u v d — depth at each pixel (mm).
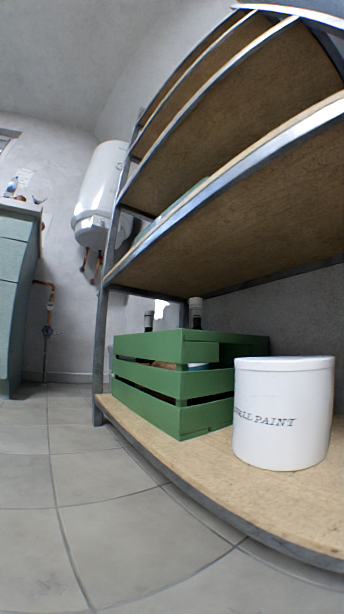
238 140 465
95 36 601
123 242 1705
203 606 62
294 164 197
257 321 609
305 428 195
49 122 1338
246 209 302
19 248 743
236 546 155
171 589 89
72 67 843
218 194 247
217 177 241
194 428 327
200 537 179
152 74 949
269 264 506
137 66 919
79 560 112
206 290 768
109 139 1605
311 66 190
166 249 457
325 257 429
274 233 362
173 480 227
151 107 797
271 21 172
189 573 114
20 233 749
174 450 274
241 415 255
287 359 233
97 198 1140
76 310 1398
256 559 124
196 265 542
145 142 774
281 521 107
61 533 150
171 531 193
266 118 375
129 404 483
